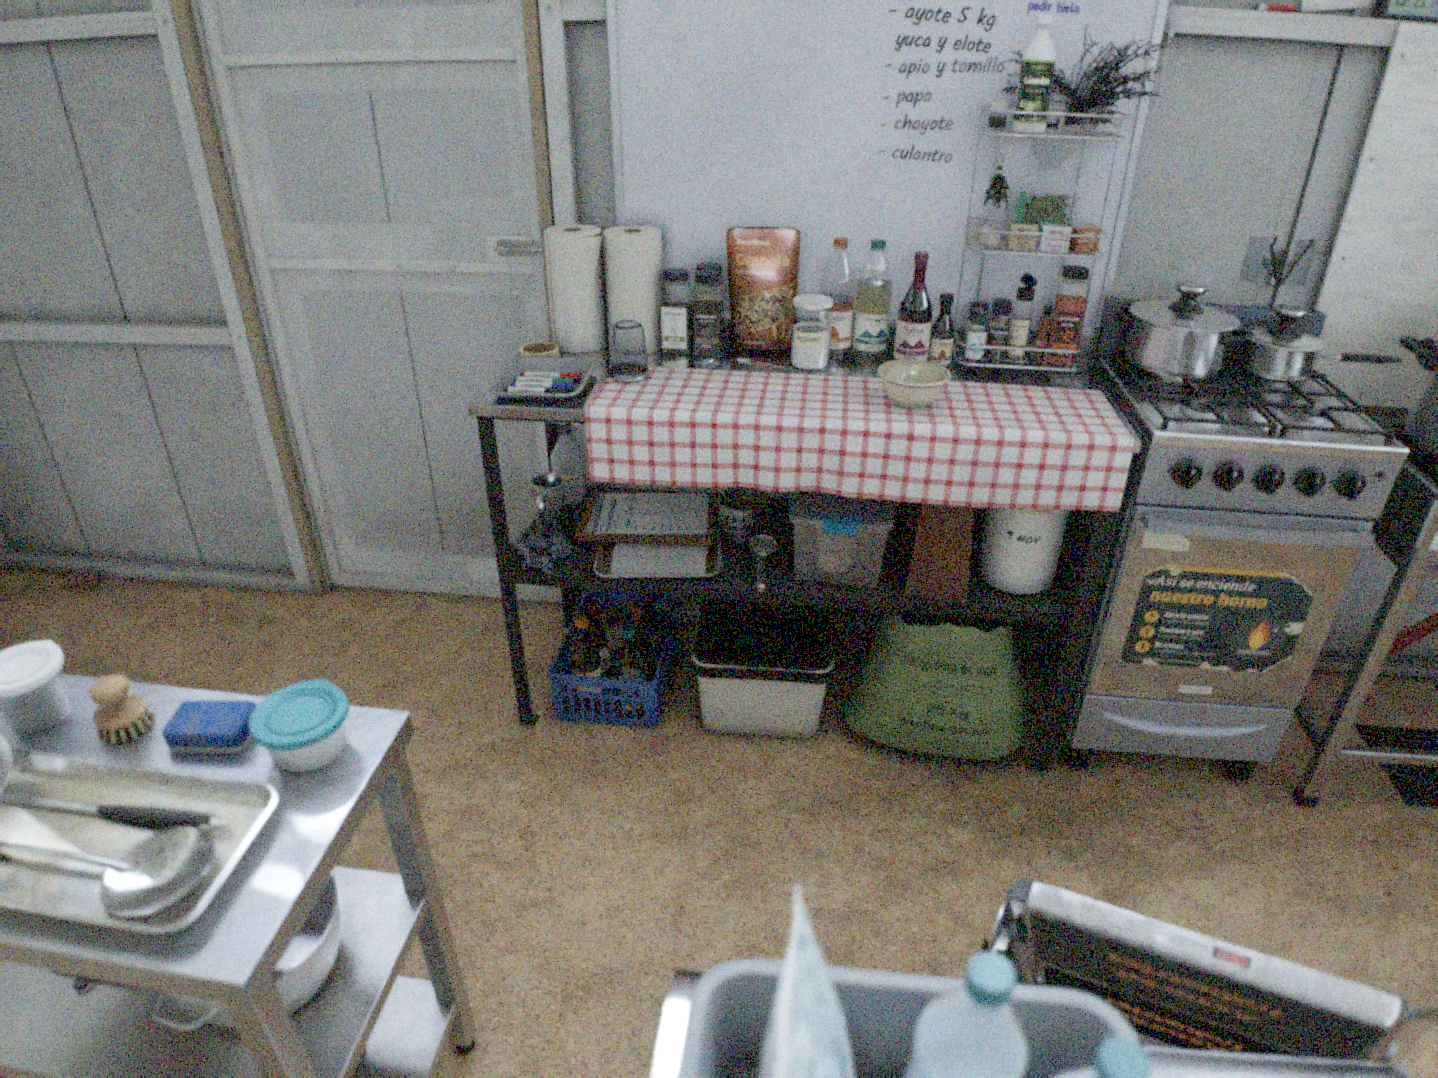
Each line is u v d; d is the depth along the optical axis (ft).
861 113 6.413
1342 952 5.738
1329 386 6.274
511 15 6.604
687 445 6.107
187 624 8.914
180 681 8.137
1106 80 5.852
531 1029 5.340
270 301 7.930
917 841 6.619
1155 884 6.258
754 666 7.109
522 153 7.112
